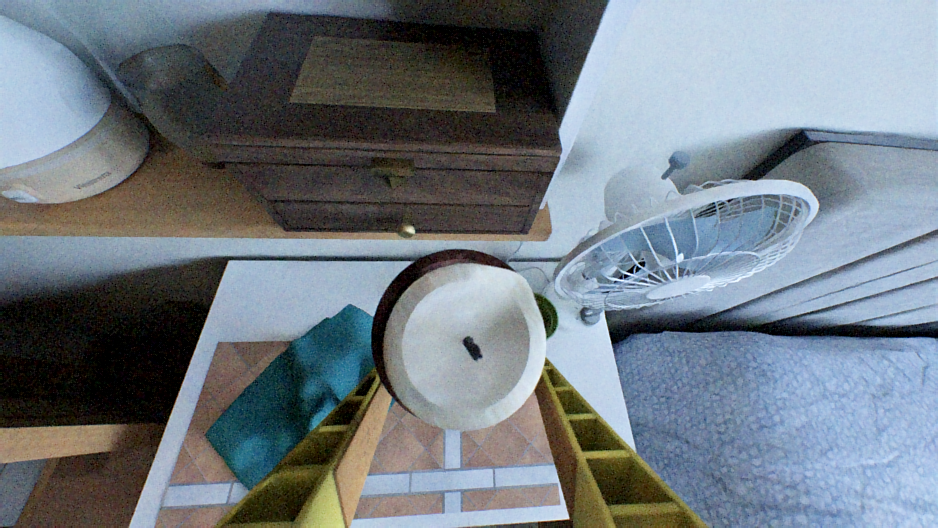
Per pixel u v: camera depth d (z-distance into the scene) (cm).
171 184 28.6
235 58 27.9
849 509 48.2
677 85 32.8
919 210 35.8
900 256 46.2
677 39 28.6
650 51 29.5
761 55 30.2
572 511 8.5
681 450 59.7
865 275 53.1
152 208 27.3
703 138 39.6
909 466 51.6
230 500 44.3
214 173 29.6
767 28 28.0
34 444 38.9
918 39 29.3
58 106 22.5
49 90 22.0
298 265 62.1
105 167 26.2
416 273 12.4
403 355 6.6
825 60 30.9
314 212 24.9
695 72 31.6
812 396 56.2
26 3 23.6
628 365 73.2
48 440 40.3
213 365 52.2
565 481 8.9
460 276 7.2
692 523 6.3
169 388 115.4
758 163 44.1
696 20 27.3
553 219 55.4
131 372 116.7
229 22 25.3
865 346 66.9
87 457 103.8
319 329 56.1
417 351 6.7
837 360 60.9
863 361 61.8
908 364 62.6
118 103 27.0
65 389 106.1
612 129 37.8
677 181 47.1
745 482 52.3
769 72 31.8
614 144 40.0
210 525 42.8
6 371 91.5
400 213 25.4
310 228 27.1
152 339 120.6
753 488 51.7
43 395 91.3
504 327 7.2
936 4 26.6
